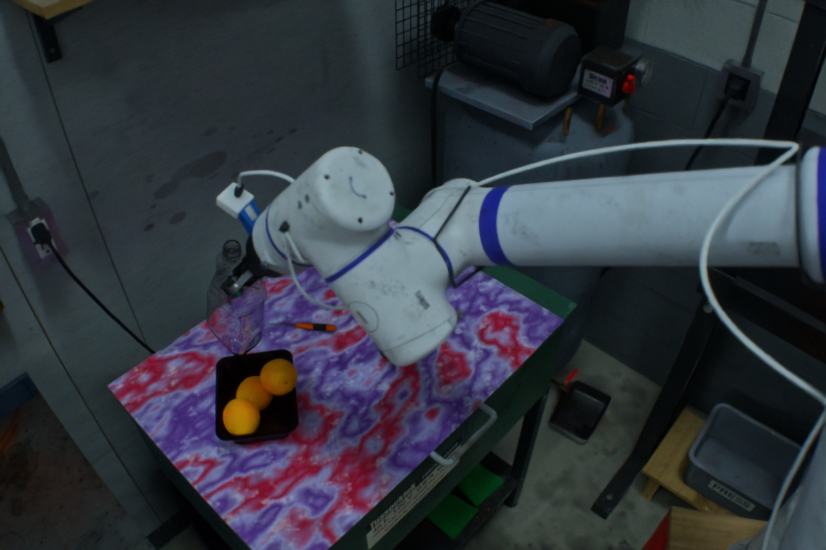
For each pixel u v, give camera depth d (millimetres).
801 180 510
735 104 1515
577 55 1359
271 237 760
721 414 1873
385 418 1155
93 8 979
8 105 946
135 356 1427
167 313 1445
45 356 1230
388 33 1554
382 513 1104
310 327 1303
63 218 1128
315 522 1005
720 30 1481
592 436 2142
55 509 1019
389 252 724
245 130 1370
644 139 1823
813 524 513
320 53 1422
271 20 1275
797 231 506
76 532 990
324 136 1566
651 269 2052
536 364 1365
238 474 1068
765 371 1907
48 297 1177
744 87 1463
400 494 1125
